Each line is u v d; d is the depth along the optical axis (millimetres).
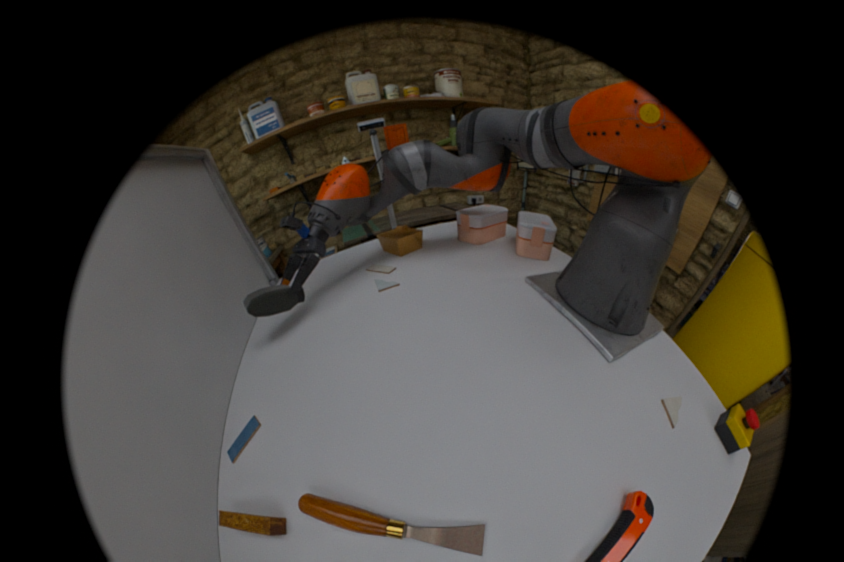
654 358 273
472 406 283
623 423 227
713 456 144
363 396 315
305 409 316
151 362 169
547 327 347
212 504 217
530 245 474
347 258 663
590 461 212
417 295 446
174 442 188
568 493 198
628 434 217
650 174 103
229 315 409
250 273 532
